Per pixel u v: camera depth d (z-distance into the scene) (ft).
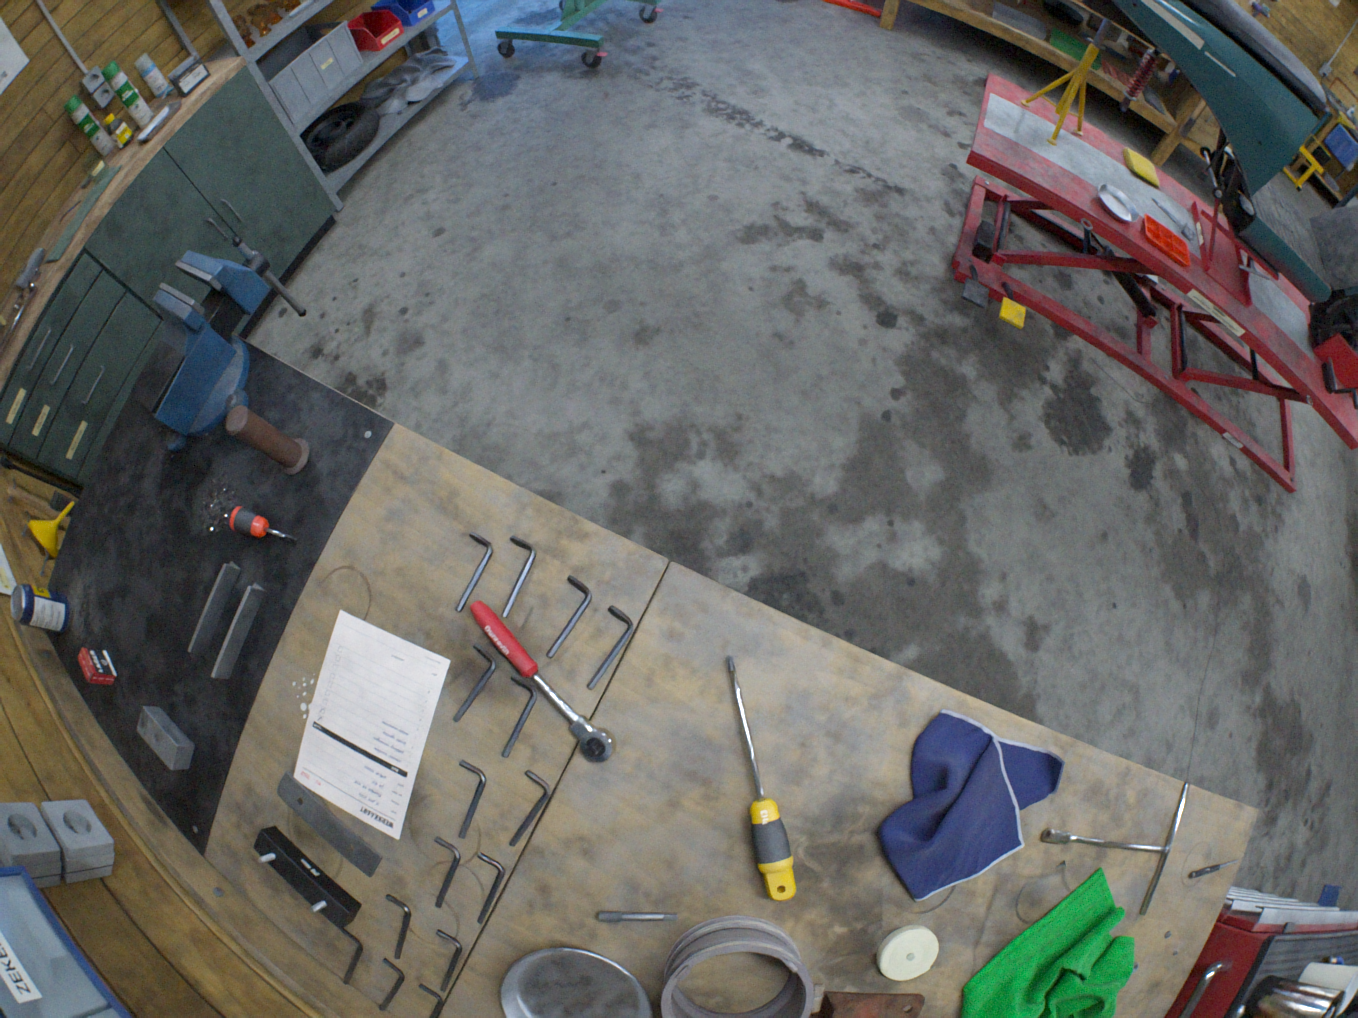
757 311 5.471
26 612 1.379
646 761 1.640
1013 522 4.810
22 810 0.704
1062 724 4.231
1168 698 4.221
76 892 0.750
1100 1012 1.092
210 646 1.709
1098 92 7.357
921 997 1.331
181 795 1.509
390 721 1.661
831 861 1.530
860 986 1.375
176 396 1.770
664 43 7.123
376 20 5.119
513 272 5.666
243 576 1.797
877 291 5.560
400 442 1.962
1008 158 4.139
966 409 5.153
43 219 2.797
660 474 4.970
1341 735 3.736
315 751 1.616
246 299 1.955
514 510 1.881
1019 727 1.637
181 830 1.459
